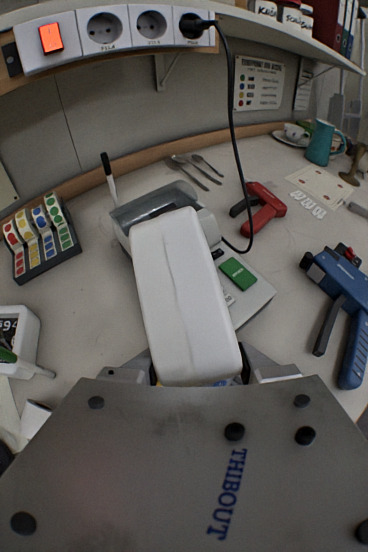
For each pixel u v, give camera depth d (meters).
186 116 0.544
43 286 0.348
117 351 0.280
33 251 0.361
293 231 0.399
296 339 0.273
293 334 0.278
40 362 0.265
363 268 0.335
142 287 0.122
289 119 0.779
